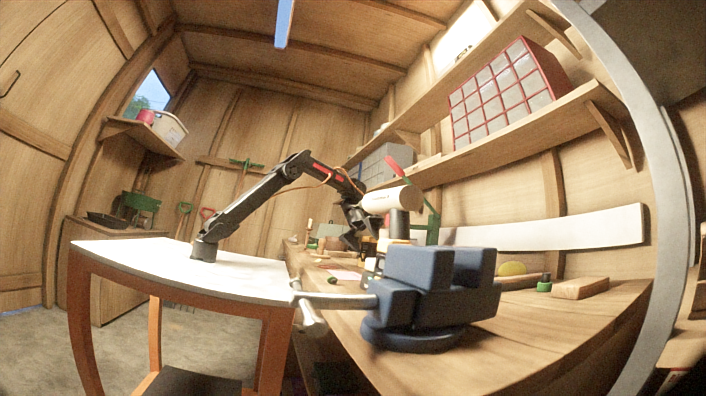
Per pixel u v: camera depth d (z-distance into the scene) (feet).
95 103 3.574
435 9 4.127
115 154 4.632
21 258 1.618
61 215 2.861
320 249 2.988
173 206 6.130
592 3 0.443
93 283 2.522
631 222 0.807
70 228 2.815
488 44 2.092
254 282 1.293
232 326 4.279
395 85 6.799
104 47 3.248
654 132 0.294
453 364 0.363
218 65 7.293
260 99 8.148
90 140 3.657
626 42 0.483
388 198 1.536
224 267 1.548
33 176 2.205
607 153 1.234
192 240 5.862
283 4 3.928
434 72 4.657
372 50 5.757
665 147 0.256
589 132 1.443
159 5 4.255
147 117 4.243
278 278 1.524
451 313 0.574
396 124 4.190
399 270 0.745
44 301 1.713
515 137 1.690
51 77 2.250
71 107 2.930
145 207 4.694
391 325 0.549
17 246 1.613
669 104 0.612
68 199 3.097
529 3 1.442
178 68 6.604
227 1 4.657
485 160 2.265
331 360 1.587
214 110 7.635
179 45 6.094
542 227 1.590
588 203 1.312
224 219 1.770
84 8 2.262
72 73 2.699
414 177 3.176
